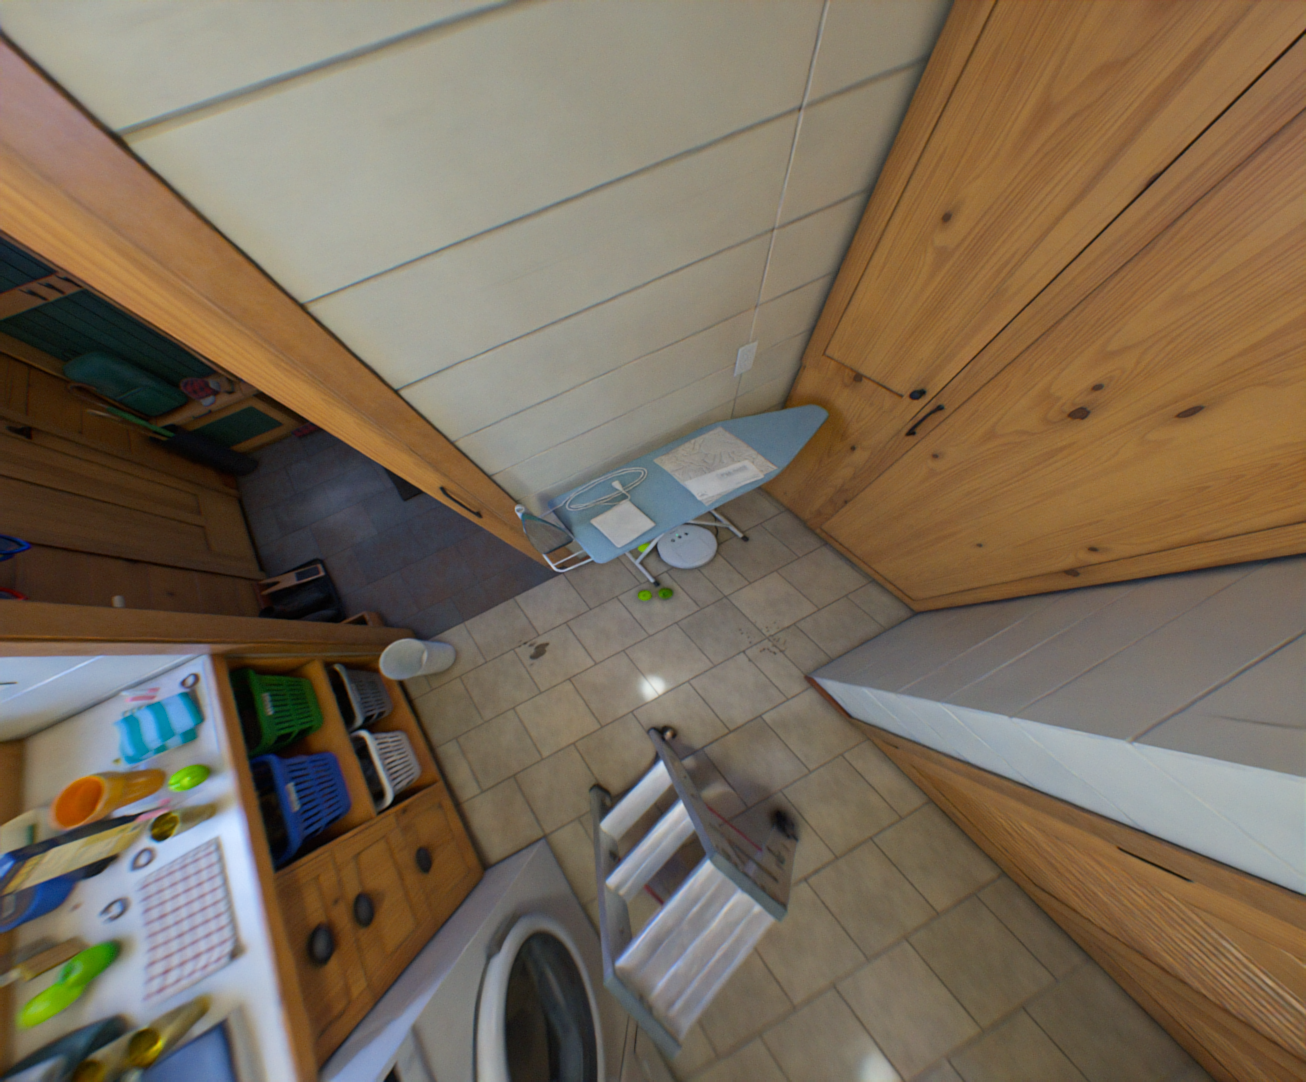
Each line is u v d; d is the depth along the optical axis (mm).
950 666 994
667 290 786
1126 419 733
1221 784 417
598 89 476
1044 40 530
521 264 612
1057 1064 1146
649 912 1418
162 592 1756
